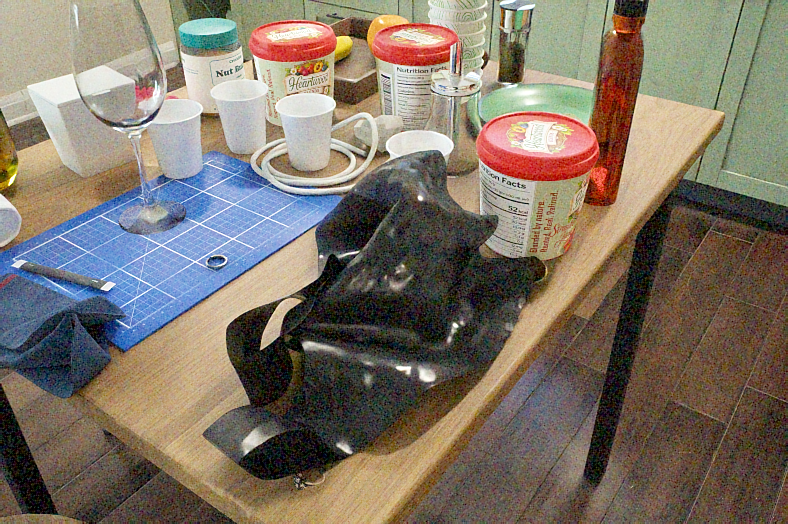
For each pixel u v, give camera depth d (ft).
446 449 1.668
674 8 6.549
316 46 2.942
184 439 1.690
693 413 5.080
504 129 2.238
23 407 5.162
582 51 7.228
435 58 2.878
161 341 1.978
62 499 4.513
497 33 7.691
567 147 2.131
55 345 1.830
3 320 2.039
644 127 3.120
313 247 2.359
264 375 1.709
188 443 1.680
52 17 9.264
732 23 6.301
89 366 1.820
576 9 7.088
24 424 5.029
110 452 4.820
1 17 8.747
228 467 1.622
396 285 1.861
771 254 6.714
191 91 3.181
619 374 4.059
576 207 2.209
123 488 4.579
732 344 5.680
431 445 1.671
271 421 1.567
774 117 6.485
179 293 2.143
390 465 1.624
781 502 4.466
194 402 1.788
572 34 7.233
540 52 7.530
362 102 3.368
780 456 4.762
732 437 4.898
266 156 2.809
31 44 9.157
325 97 2.785
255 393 1.727
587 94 3.271
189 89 3.187
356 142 3.012
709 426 4.980
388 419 1.651
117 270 2.243
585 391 5.264
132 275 2.220
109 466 4.723
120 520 4.385
